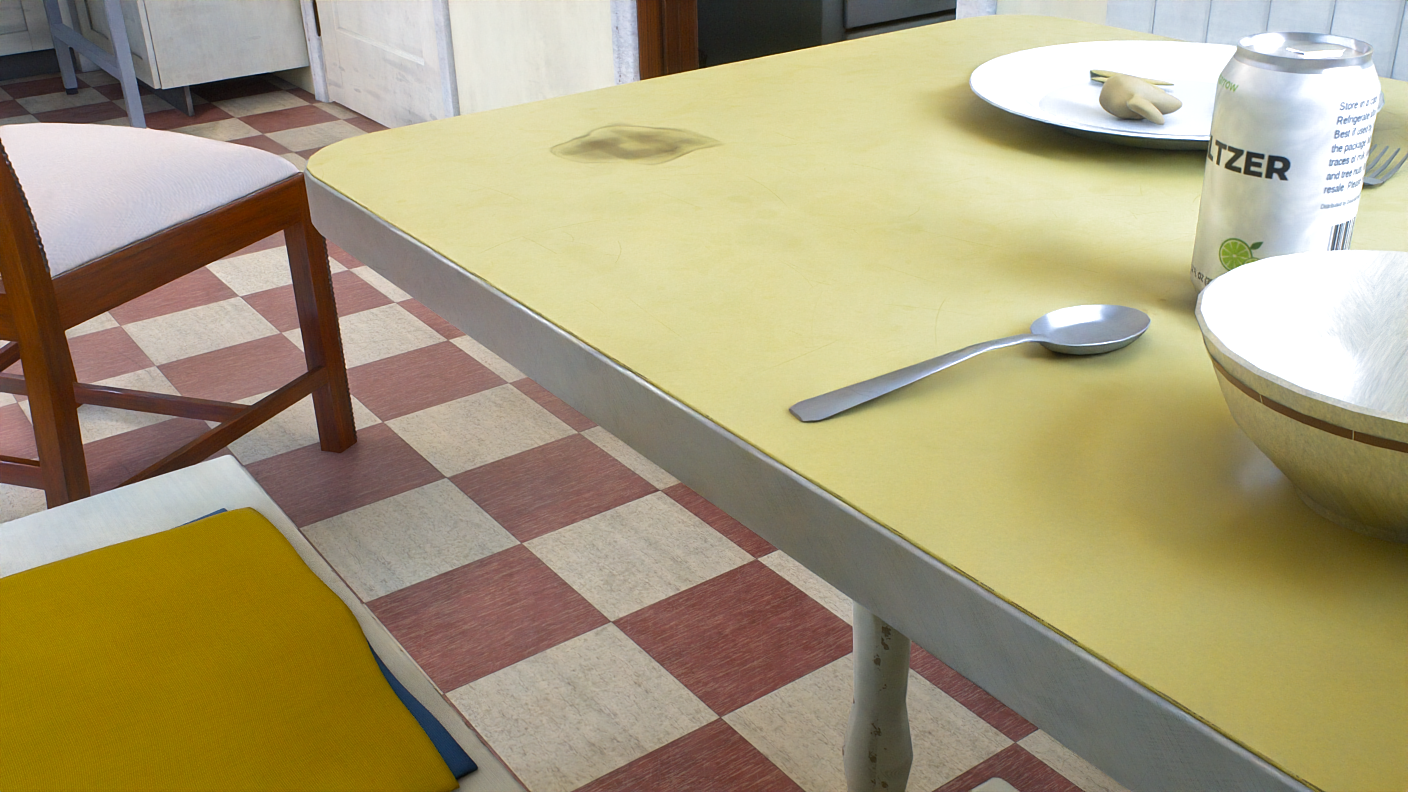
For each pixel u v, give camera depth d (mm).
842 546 503
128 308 2678
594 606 1740
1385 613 427
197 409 1960
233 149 1885
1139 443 528
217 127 3872
